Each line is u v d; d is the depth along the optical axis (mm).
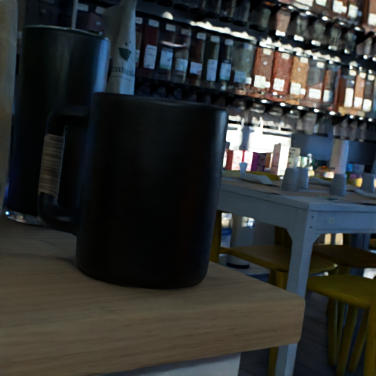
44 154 399
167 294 348
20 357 272
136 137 339
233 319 347
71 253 419
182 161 344
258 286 394
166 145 340
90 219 356
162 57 3302
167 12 3774
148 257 345
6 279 337
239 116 4244
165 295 346
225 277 407
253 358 2731
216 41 3501
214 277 403
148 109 338
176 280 353
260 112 3854
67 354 286
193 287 371
